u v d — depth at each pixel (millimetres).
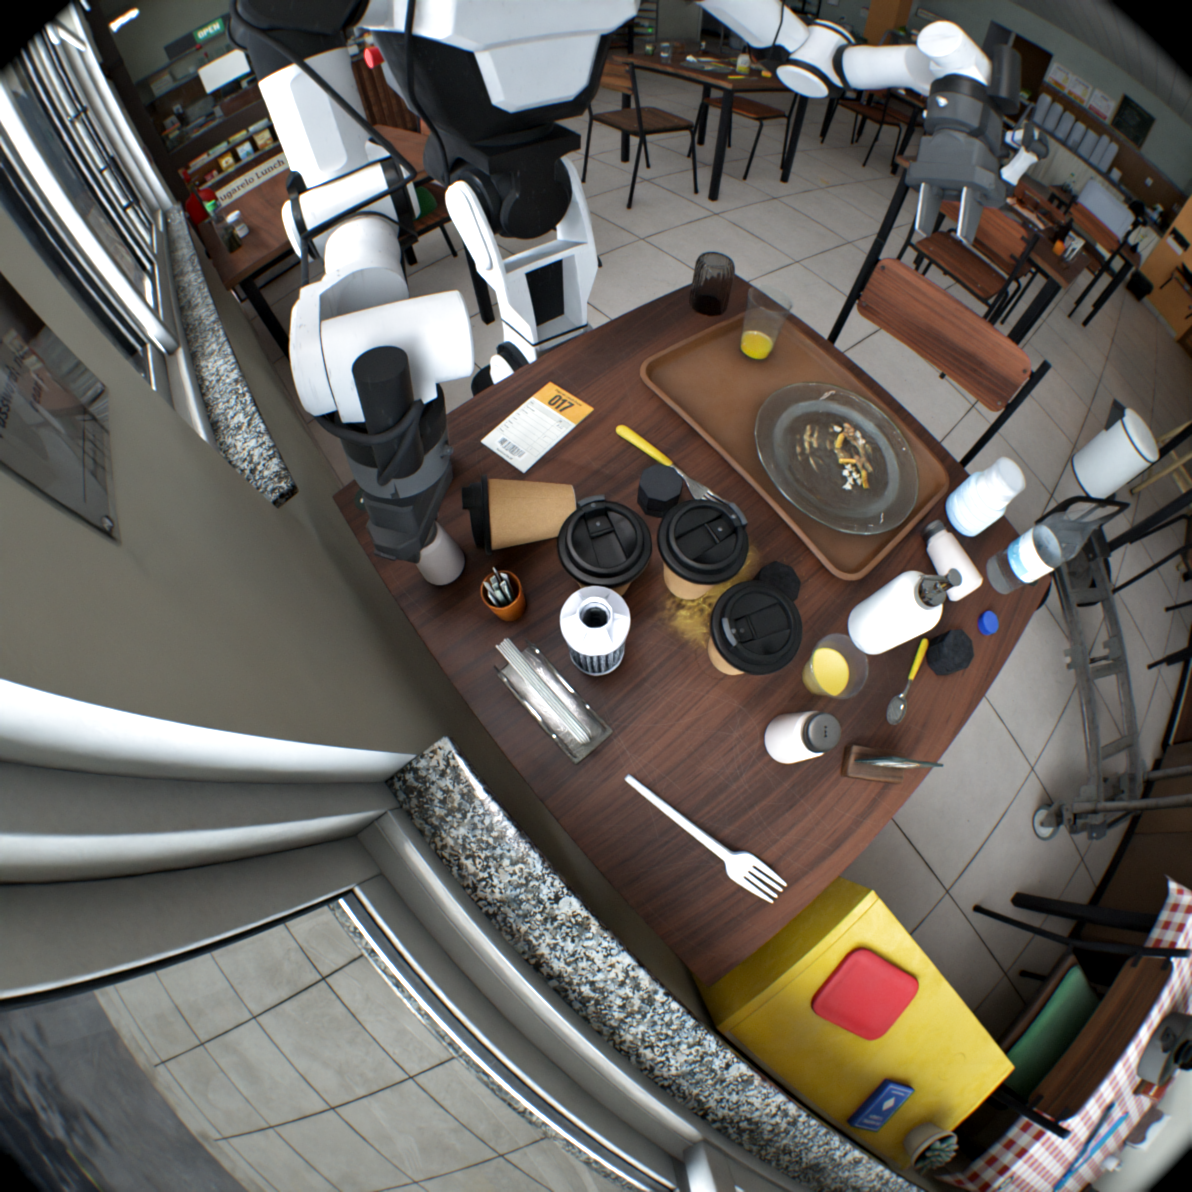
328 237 349
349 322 263
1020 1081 495
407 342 276
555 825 804
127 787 137
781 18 276
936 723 540
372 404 263
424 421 340
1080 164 2182
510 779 765
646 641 580
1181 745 964
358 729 345
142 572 180
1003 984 964
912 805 1189
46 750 96
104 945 96
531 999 336
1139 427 1116
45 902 81
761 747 541
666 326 730
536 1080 272
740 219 1972
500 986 340
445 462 402
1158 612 1326
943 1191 337
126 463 205
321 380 266
